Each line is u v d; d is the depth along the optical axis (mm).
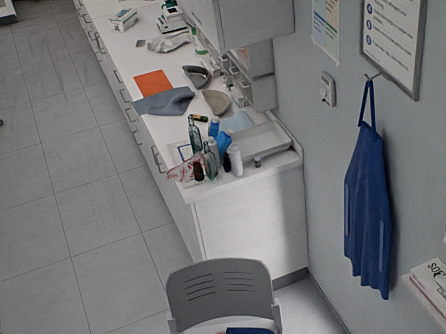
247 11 2348
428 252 2056
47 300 3510
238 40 2406
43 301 3506
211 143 2801
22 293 3560
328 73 2330
